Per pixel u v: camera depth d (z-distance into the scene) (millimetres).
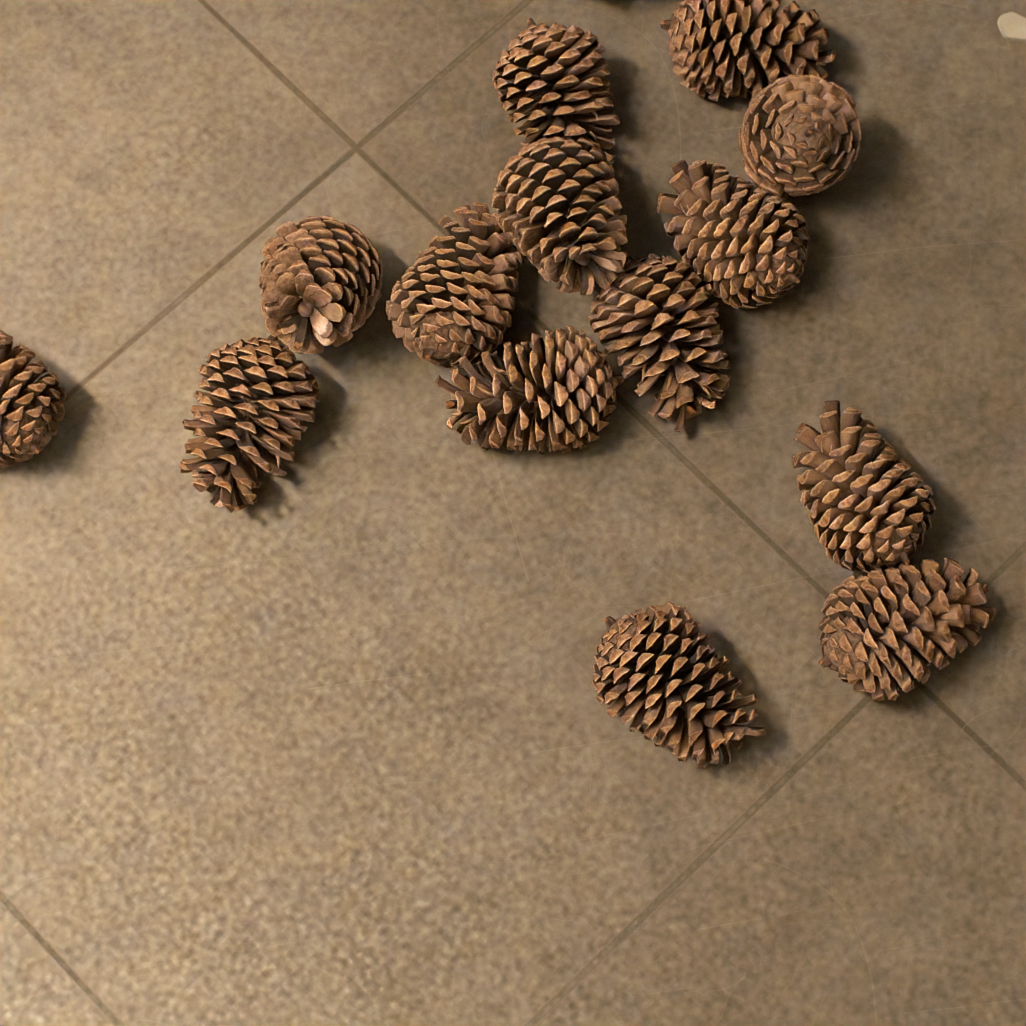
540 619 1492
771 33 1548
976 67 1593
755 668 1483
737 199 1503
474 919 1442
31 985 1434
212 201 1571
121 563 1505
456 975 1433
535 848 1453
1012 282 1551
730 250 1494
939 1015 1424
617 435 1525
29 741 1474
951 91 1588
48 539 1509
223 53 1601
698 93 1573
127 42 1604
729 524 1508
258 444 1504
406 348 1542
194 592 1499
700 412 1526
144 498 1516
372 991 1431
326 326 1470
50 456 1524
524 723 1475
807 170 1499
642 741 1471
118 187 1575
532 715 1476
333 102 1590
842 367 1536
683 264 1500
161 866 1452
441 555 1504
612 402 1509
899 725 1472
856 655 1432
